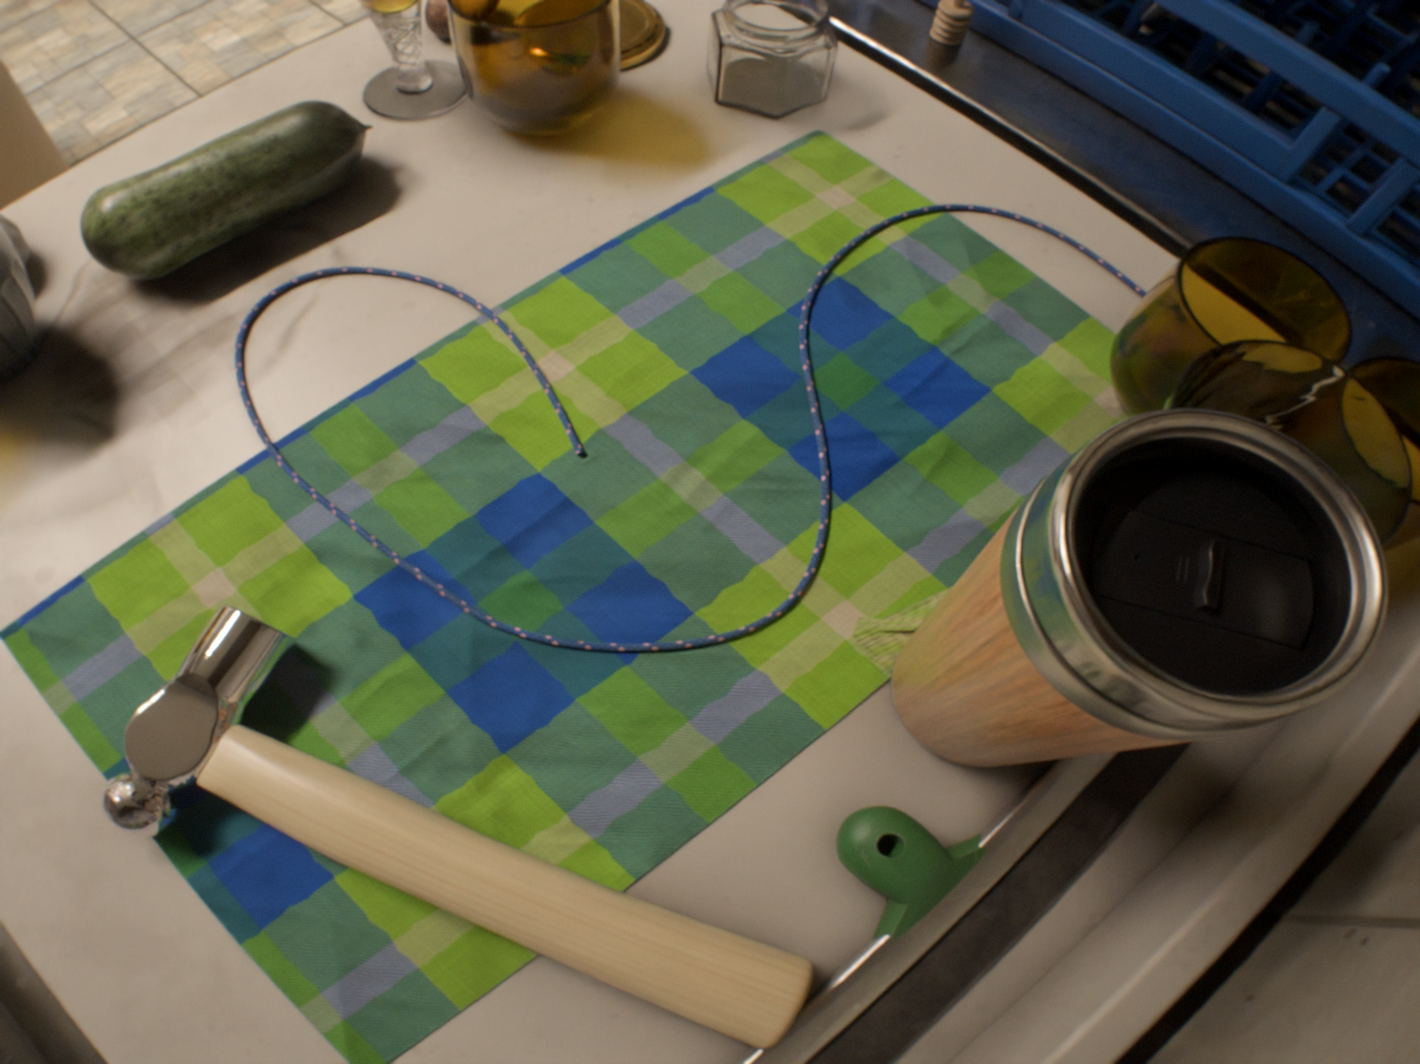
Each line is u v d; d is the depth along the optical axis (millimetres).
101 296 420
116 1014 300
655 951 291
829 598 372
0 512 375
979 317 427
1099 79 483
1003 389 412
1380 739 296
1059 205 460
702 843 335
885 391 409
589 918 295
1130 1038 257
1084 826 335
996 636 228
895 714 356
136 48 1693
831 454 396
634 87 482
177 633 357
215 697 319
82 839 324
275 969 310
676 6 513
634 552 377
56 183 450
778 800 342
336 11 1735
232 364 406
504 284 427
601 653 361
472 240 437
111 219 378
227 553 371
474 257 433
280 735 343
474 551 375
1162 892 307
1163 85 457
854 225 447
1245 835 296
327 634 359
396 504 381
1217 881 281
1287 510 216
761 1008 284
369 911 320
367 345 412
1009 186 464
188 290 422
